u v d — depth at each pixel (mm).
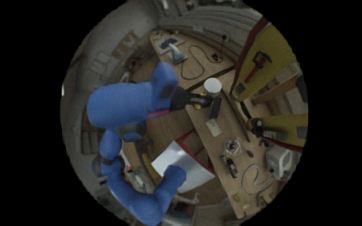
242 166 265
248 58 111
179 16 349
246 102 316
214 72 428
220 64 420
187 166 363
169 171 327
